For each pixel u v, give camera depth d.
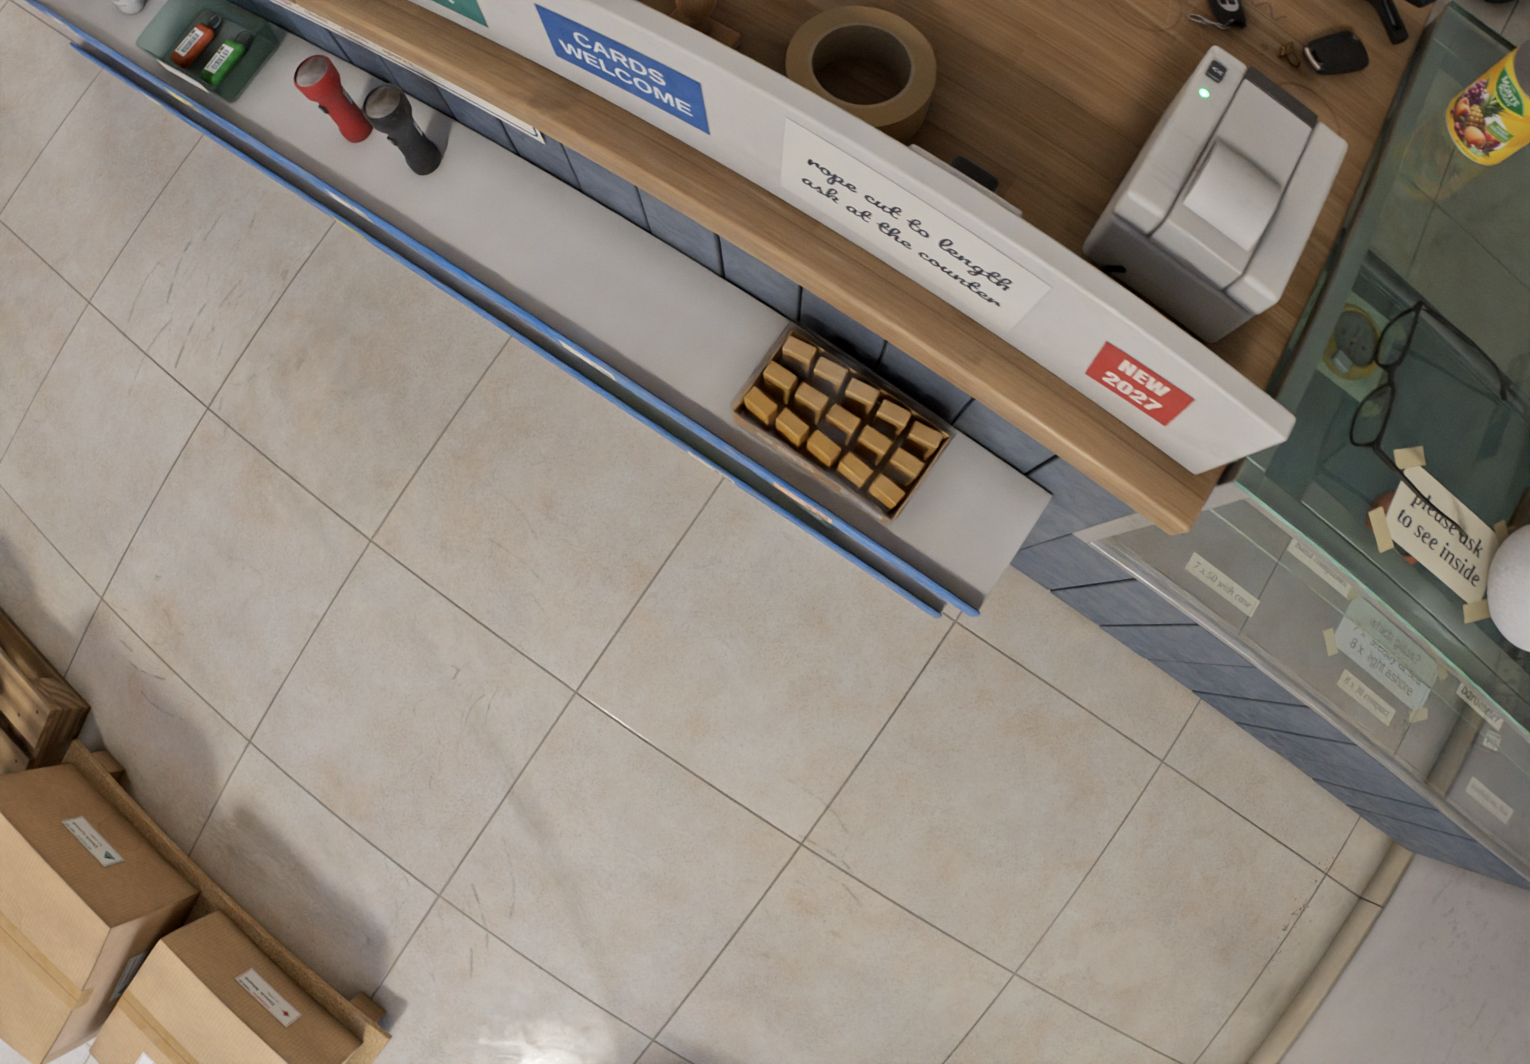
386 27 0.757
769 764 1.598
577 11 0.613
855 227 0.696
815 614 1.620
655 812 1.593
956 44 0.745
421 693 1.618
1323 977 1.489
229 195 1.715
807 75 0.693
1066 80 0.741
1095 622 1.497
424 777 1.604
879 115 0.689
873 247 0.712
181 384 1.680
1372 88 0.740
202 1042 1.269
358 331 1.680
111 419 1.677
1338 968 1.465
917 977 1.558
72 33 1.776
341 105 0.972
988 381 0.717
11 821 1.235
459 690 1.617
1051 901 1.566
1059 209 0.729
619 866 1.585
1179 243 0.614
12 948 1.207
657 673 1.615
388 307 1.683
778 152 0.655
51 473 1.670
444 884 1.586
